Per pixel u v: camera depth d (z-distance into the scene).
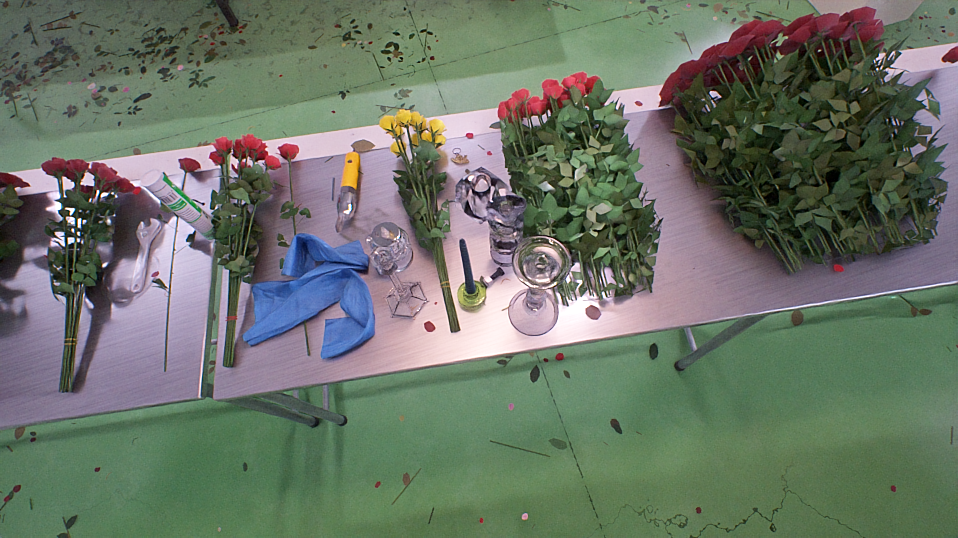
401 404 1.929
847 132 1.182
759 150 1.161
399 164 1.366
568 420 1.886
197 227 1.209
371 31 2.767
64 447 1.903
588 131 1.266
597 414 1.892
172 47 2.760
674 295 1.186
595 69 2.601
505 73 2.609
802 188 1.100
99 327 1.198
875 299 2.043
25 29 2.856
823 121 1.112
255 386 1.128
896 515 1.723
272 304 1.206
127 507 1.809
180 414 1.940
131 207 1.336
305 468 1.845
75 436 1.918
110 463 1.874
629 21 2.736
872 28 1.311
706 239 1.244
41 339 1.190
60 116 2.583
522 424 1.885
